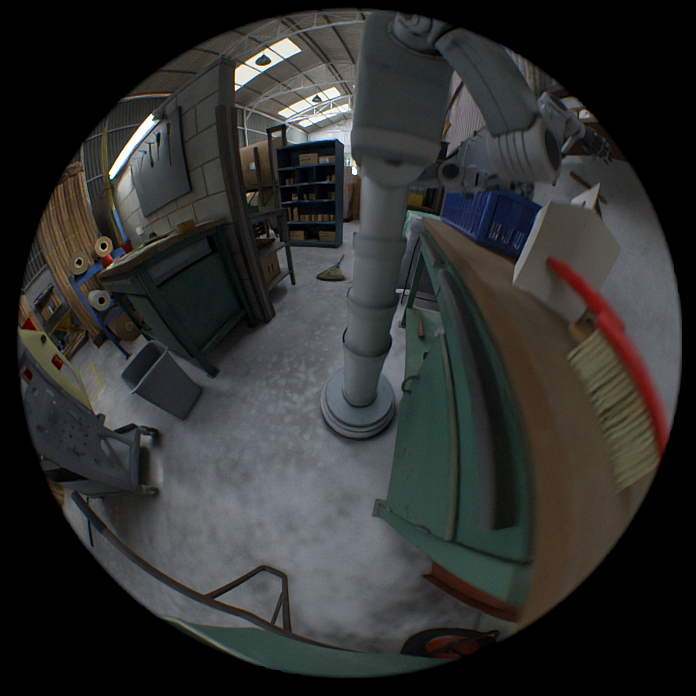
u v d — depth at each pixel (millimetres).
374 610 234
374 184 226
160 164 440
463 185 252
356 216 5655
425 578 312
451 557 117
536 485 65
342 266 2206
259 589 264
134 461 404
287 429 807
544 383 91
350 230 3990
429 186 294
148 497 390
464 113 1031
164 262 555
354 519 538
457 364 311
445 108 99
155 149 344
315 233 3002
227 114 342
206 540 365
